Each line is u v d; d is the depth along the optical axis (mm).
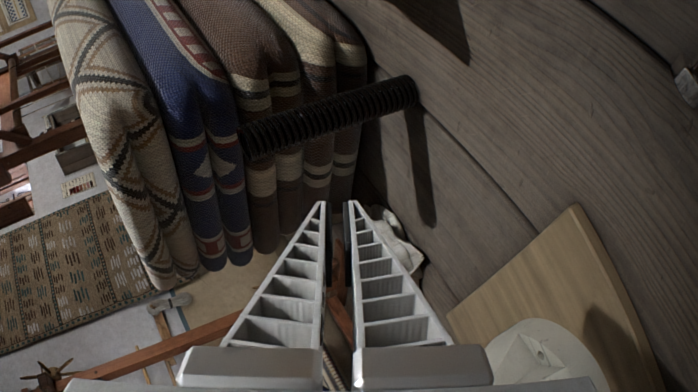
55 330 3678
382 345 108
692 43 112
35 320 3747
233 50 377
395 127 401
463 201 346
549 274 257
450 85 304
